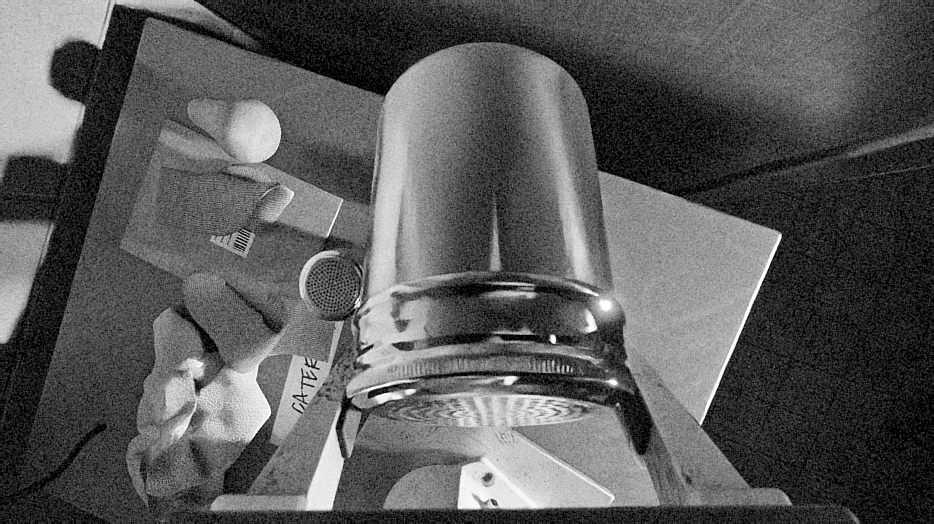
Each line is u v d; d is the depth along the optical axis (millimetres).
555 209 105
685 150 529
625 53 340
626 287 500
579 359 90
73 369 598
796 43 253
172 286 573
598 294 100
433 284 95
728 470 95
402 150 118
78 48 551
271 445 565
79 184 611
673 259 492
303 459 100
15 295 583
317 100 536
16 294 584
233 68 548
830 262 1404
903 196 1368
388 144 125
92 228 584
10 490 676
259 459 568
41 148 551
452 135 112
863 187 1381
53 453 608
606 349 98
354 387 101
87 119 591
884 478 1413
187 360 537
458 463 523
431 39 463
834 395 1421
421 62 128
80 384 597
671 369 497
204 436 537
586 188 116
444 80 121
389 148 124
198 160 555
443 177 107
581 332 94
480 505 484
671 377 498
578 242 105
